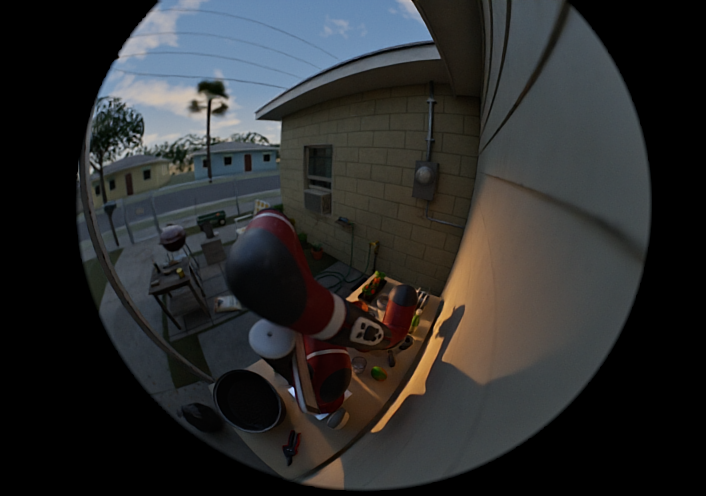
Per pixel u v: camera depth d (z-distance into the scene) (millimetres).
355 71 1257
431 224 1639
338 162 2223
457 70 776
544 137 95
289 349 163
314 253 2520
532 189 136
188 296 984
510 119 235
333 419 168
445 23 378
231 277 132
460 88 1032
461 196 1404
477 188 926
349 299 960
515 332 70
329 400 214
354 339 217
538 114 102
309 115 2410
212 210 4051
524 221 146
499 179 343
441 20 366
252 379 289
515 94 166
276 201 5566
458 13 283
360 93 1794
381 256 2107
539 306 58
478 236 501
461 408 51
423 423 66
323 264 2489
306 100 2066
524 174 157
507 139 266
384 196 1909
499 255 207
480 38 385
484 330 140
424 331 709
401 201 1796
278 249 182
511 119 228
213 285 1491
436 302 923
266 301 140
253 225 224
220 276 1702
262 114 2551
